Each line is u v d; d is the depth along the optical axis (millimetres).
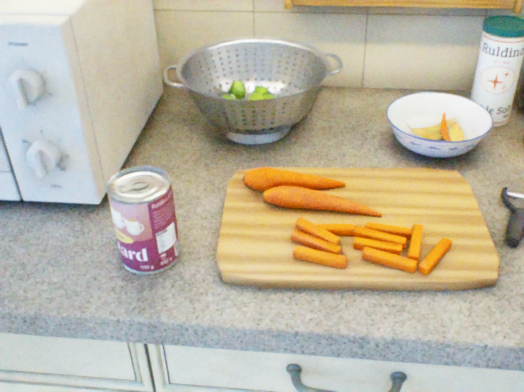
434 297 710
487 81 988
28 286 739
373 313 692
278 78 1087
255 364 774
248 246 766
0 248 797
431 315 688
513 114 1063
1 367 836
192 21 1122
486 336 662
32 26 704
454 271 722
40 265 769
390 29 1091
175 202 872
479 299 706
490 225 816
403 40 1100
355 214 815
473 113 981
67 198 845
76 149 796
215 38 1136
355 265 734
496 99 997
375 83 1153
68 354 804
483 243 762
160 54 1167
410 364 743
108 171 869
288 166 943
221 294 721
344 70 1145
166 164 954
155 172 741
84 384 835
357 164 943
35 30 707
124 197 701
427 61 1117
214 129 1041
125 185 720
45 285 740
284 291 723
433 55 1110
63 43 713
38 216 852
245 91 1053
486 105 1008
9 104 768
